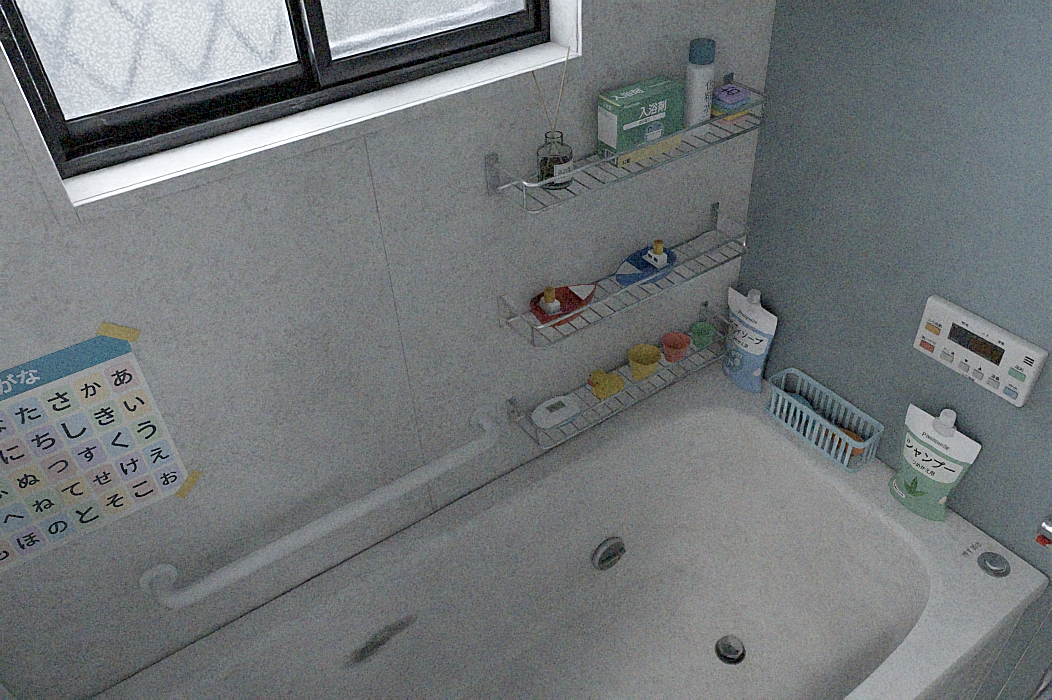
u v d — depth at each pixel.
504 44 1.254
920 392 1.508
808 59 1.429
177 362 1.123
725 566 1.957
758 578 1.896
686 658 1.799
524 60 1.238
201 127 1.058
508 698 1.747
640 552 1.963
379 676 1.625
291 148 1.056
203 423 1.197
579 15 1.214
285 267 1.146
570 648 1.830
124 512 1.194
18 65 0.911
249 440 1.260
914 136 1.318
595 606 1.910
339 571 1.502
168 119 1.069
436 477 1.556
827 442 1.645
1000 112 1.189
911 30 1.253
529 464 1.686
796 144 1.524
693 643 1.826
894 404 1.571
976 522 1.517
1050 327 1.252
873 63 1.328
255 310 1.152
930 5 1.214
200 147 1.048
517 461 1.677
